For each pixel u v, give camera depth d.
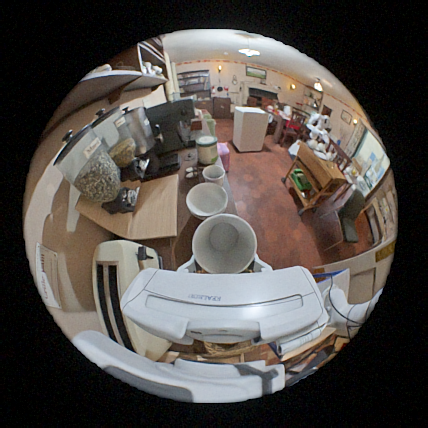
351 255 0.891
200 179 0.548
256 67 1.202
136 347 0.098
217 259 0.175
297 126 1.669
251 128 1.581
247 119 1.415
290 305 0.061
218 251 0.207
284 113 1.852
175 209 0.456
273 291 0.079
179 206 0.486
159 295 0.084
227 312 0.070
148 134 0.399
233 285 0.095
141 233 0.417
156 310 0.070
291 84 1.444
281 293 0.074
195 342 0.236
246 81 1.805
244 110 1.295
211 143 0.486
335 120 1.132
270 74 1.346
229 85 2.091
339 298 0.157
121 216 0.374
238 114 1.450
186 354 0.193
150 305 0.074
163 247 0.409
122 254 0.208
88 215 0.208
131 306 0.061
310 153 0.849
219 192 0.425
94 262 0.196
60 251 0.110
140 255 0.241
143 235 0.412
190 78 1.745
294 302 0.062
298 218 1.352
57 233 0.110
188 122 0.580
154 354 0.111
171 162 0.605
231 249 0.209
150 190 0.516
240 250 0.176
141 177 0.400
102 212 0.271
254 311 0.067
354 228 0.691
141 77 0.190
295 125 1.554
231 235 0.210
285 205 1.459
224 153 1.475
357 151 0.919
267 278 0.095
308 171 1.083
